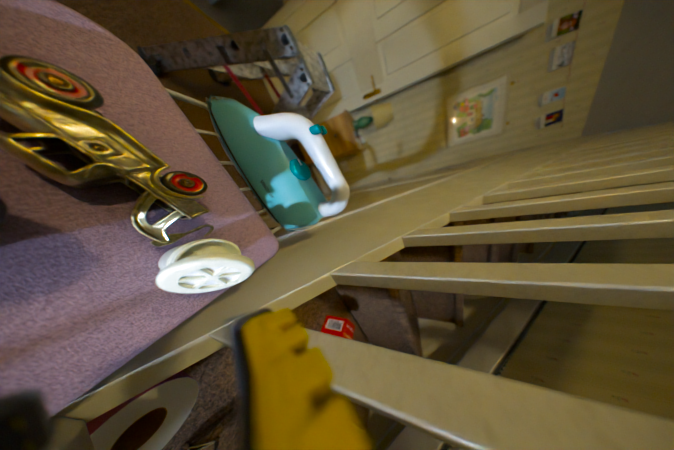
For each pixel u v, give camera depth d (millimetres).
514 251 838
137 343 107
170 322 122
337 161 1805
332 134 1384
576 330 611
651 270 111
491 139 1292
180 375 225
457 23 936
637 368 487
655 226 158
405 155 1554
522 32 889
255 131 188
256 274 254
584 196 241
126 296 106
